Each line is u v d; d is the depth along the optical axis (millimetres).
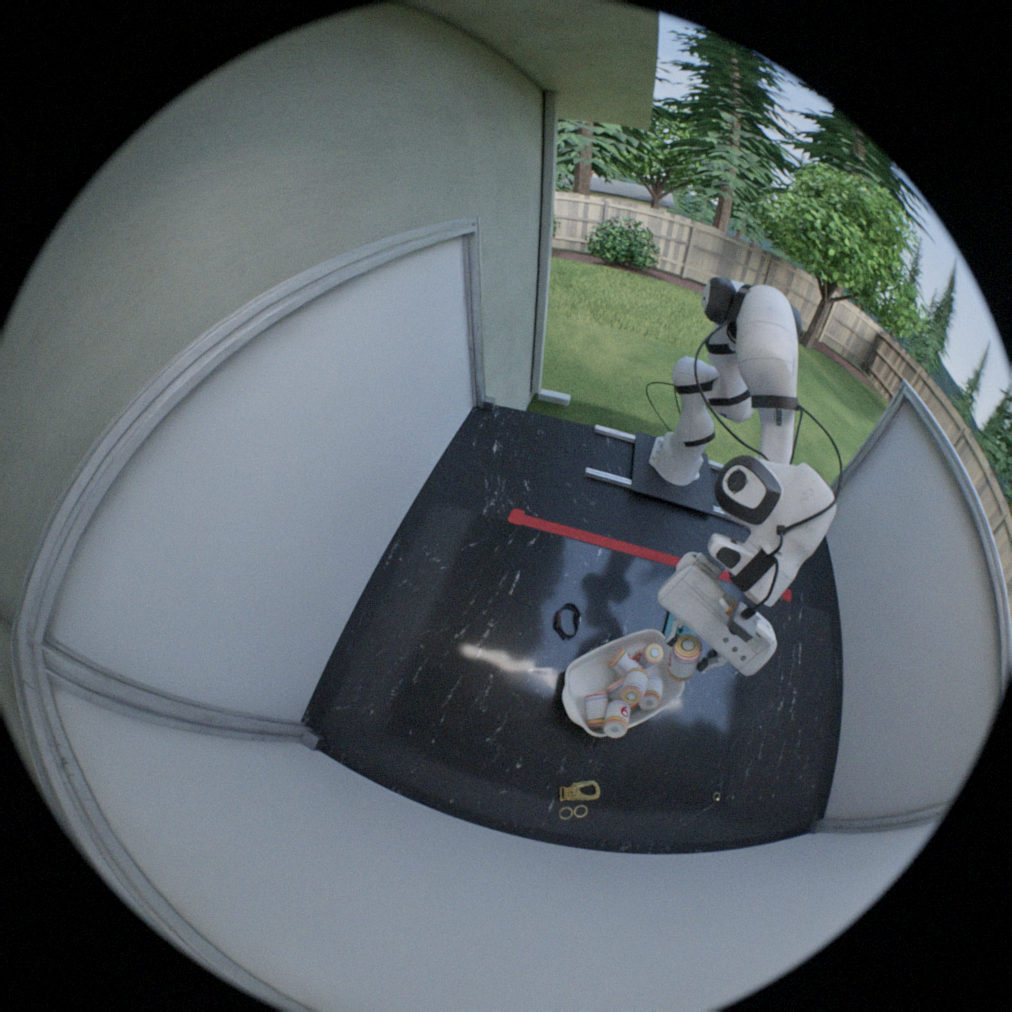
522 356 2031
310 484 534
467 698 666
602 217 6107
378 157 380
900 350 3193
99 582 168
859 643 561
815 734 507
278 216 299
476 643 738
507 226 1107
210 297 279
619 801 517
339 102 185
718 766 529
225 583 382
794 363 321
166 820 85
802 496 283
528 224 1310
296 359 409
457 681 687
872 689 427
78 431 147
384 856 257
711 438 818
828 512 262
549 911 201
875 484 615
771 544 315
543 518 935
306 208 336
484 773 570
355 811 360
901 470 477
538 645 734
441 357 862
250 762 320
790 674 629
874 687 422
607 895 246
